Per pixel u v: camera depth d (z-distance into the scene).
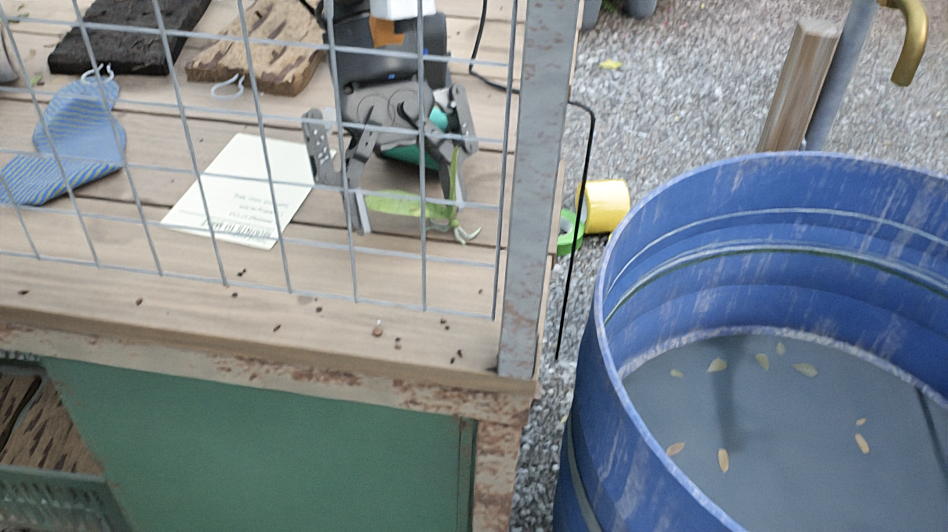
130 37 0.873
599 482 0.715
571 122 2.386
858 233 0.961
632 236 0.834
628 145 2.307
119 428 0.927
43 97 0.823
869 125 2.434
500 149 0.777
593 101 2.470
